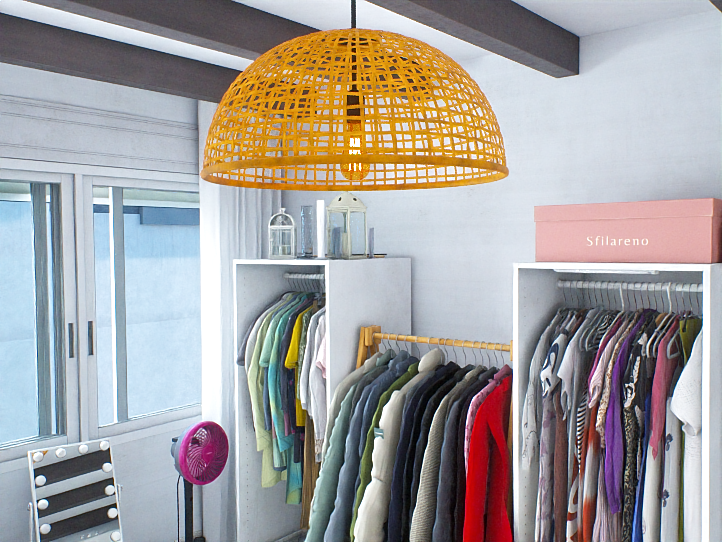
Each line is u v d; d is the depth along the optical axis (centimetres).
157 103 336.8
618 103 274.6
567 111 287.4
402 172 339.5
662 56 264.0
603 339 232.5
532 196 298.2
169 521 346.5
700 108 256.6
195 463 312.6
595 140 280.7
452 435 247.3
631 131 271.9
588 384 226.8
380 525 254.3
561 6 246.8
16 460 288.8
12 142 284.6
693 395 208.1
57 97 299.5
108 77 281.3
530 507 246.1
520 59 258.7
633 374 217.9
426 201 331.5
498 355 310.9
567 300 267.0
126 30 270.0
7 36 250.8
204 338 351.6
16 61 256.8
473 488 239.0
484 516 259.6
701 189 257.3
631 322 234.2
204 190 348.1
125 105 323.9
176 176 345.1
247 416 331.4
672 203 213.6
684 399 208.8
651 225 217.9
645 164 269.1
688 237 211.5
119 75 284.1
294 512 356.6
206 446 307.9
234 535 365.5
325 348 296.5
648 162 268.4
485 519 260.0
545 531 235.7
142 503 334.7
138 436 331.7
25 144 288.6
